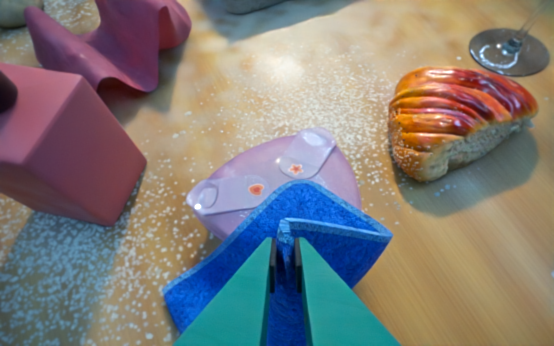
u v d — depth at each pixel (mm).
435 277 295
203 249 311
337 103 382
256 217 260
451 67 337
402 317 281
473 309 282
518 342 271
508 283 291
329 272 135
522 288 289
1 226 327
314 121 372
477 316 280
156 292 295
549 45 412
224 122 374
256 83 398
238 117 377
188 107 385
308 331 107
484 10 442
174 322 273
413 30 430
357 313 105
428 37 424
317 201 265
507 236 309
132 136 369
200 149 360
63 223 326
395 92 359
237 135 366
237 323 101
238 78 402
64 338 281
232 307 109
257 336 94
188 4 464
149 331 281
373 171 342
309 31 434
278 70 406
